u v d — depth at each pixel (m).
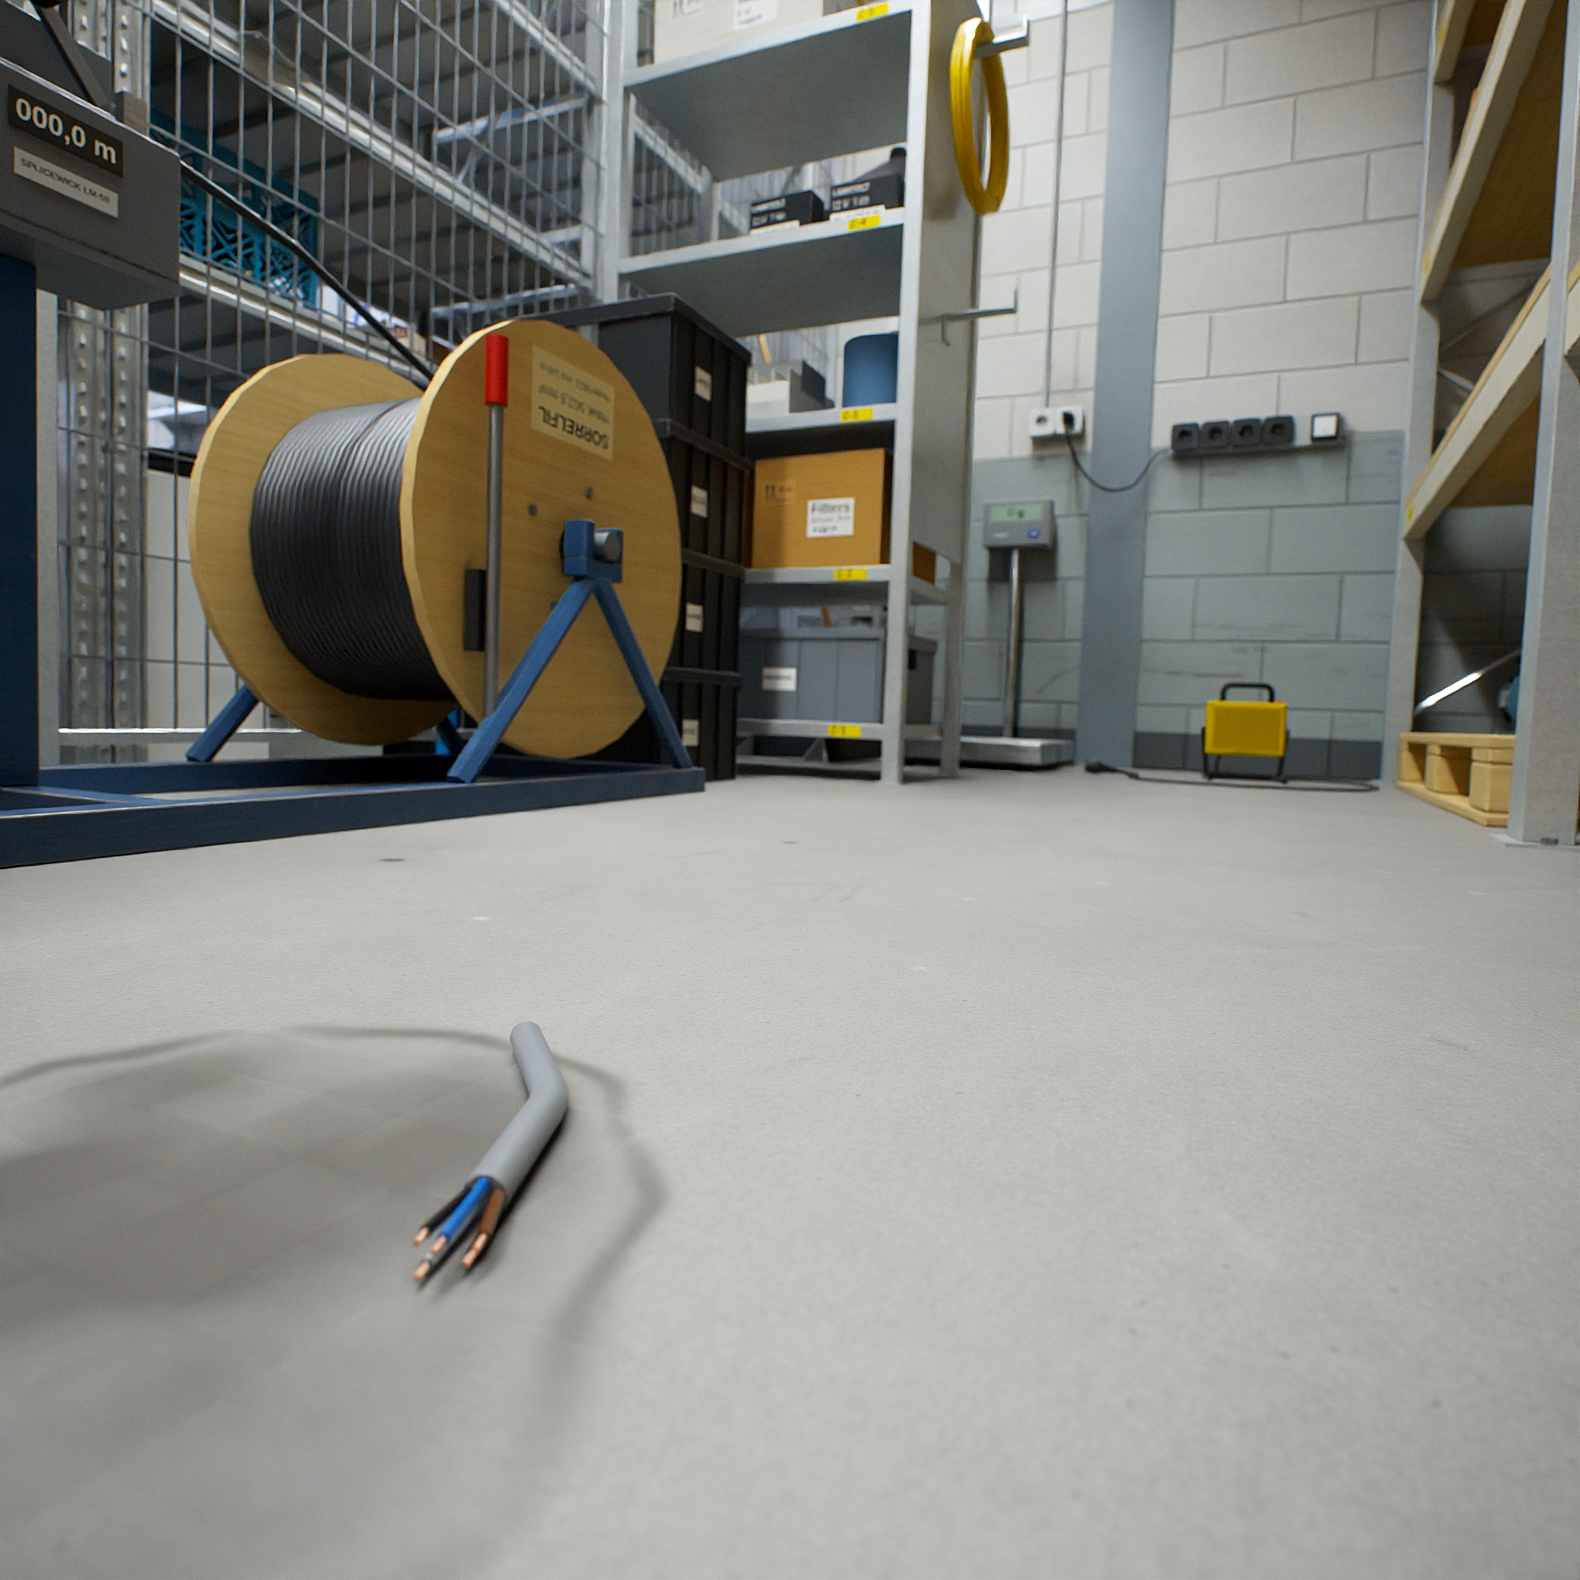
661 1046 0.417
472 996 0.478
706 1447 0.191
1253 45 3.001
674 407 1.745
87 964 0.506
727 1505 0.177
